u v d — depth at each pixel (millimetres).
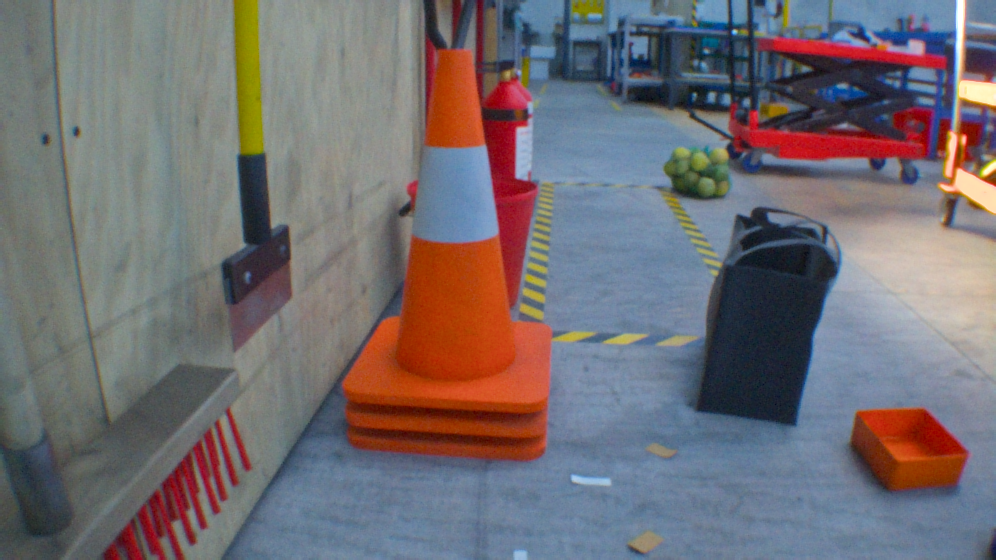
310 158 958
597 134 4430
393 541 766
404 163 1552
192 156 632
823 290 946
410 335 976
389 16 1340
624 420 1036
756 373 1020
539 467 917
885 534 752
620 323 1403
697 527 790
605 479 888
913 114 4084
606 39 11781
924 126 4105
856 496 830
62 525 347
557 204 2439
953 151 2214
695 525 794
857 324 1399
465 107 904
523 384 954
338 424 1012
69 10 427
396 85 1437
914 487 829
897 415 947
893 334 1344
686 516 811
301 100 908
